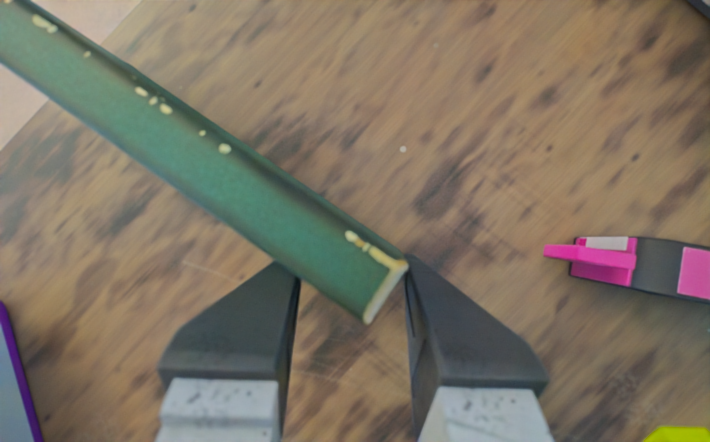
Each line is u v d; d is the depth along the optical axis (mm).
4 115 1026
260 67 205
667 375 181
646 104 189
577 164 189
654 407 180
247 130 203
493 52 196
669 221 185
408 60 199
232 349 86
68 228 207
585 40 193
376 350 191
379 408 189
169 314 200
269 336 91
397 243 194
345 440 189
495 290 189
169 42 209
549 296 187
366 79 200
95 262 205
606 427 181
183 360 82
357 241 84
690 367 180
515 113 193
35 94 1024
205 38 208
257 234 86
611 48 192
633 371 182
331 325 193
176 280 201
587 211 188
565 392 183
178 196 204
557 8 195
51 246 207
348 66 201
